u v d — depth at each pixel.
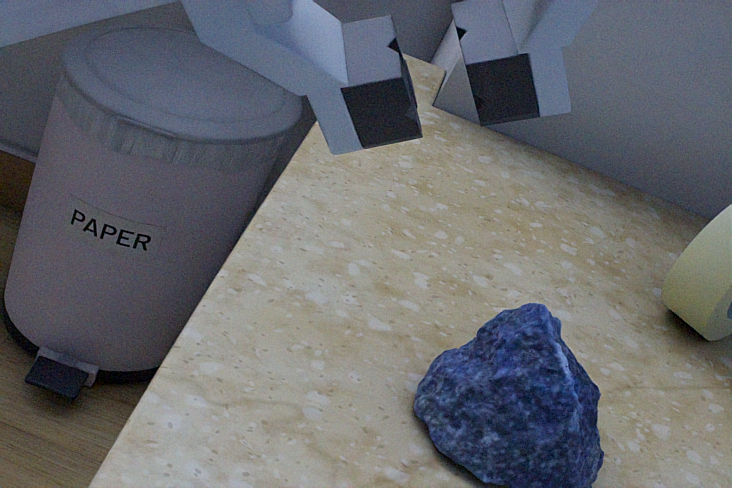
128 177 1.083
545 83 0.173
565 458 0.259
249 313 0.287
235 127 1.079
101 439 1.196
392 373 0.288
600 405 0.309
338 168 0.366
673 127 0.425
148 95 1.060
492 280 0.343
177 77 1.096
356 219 0.344
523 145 0.435
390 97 0.173
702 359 0.351
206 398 0.255
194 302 1.247
